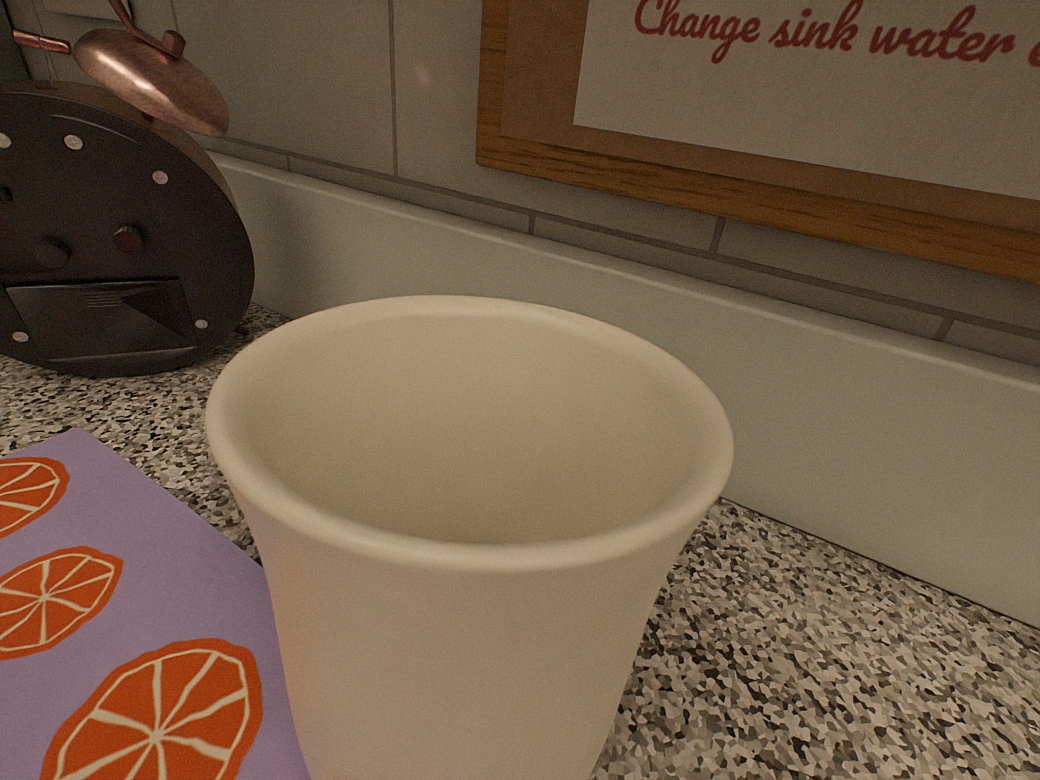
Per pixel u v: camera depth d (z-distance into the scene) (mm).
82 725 126
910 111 139
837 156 150
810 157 154
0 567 160
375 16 225
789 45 145
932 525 178
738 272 194
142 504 185
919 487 175
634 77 168
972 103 132
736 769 132
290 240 284
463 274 234
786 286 188
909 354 161
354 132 256
